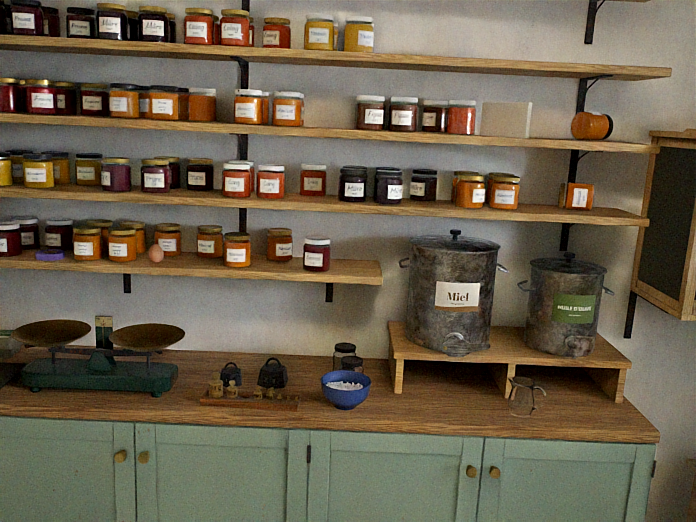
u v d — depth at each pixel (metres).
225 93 2.027
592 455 1.779
